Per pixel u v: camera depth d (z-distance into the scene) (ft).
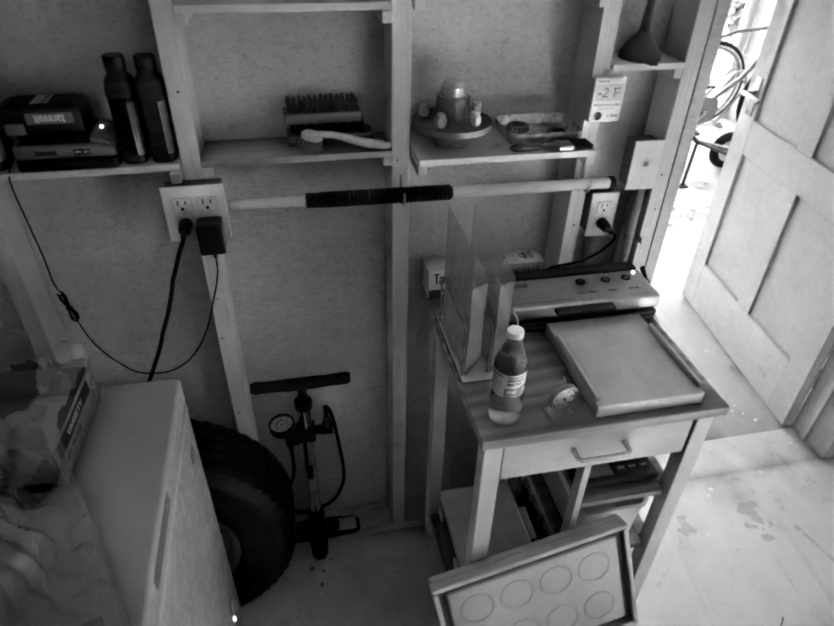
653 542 4.930
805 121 7.329
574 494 4.472
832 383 7.148
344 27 3.888
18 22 3.525
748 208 8.479
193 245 4.532
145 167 3.799
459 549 5.190
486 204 4.827
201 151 3.952
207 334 5.002
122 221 4.321
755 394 8.356
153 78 3.562
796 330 7.597
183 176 4.225
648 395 3.958
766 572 6.234
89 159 3.694
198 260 4.609
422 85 4.195
